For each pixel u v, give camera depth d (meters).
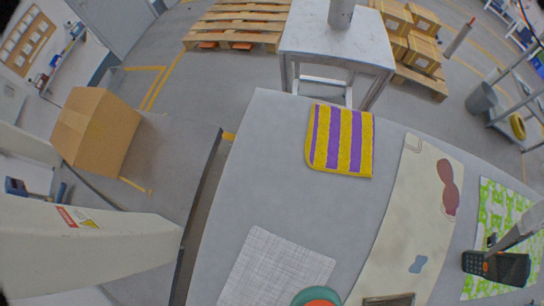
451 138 1.140
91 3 0.863
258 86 1.362
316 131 0.369
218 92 1.379
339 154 0.353
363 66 0.533
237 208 0.348
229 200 0.353
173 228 0.351
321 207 0.337
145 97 1.461
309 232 0.327
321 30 0.560
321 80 1.178
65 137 0.310
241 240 0.332
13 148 0.219
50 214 0.113
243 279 0.310
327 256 0.313
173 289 0.364
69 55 0.946
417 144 0.349
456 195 0.310
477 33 1.548
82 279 0.125
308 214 0.336
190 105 1.372
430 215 0.307
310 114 0.387
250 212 0.345
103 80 1.491
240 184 0.360
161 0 1.752
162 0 1.754
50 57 0.723
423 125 1.188
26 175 0.588
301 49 0.537
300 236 0.327
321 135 0.366
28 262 0.053
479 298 0.224
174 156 0.442
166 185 0.423
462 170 0.322
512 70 0.660
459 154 0.336
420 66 1.147
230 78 1.408
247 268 0.315
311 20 0.580
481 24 1.660
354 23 0.568
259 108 0.400
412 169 0.336
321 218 0.332
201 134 0.451
